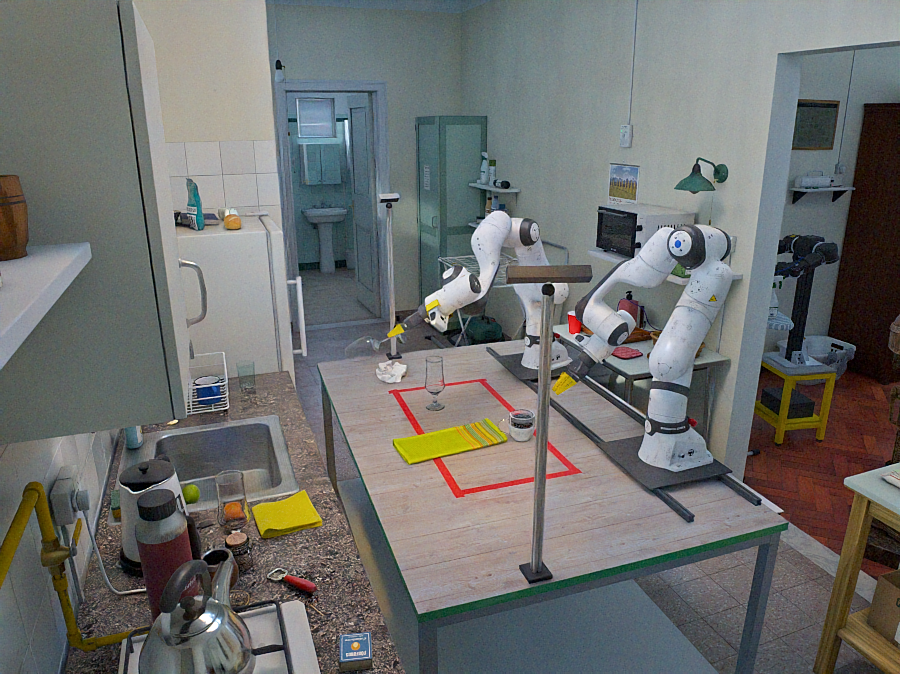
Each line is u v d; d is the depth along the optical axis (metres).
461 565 1.551
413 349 5.611
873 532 2.895
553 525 1.706
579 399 2.493
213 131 2.900
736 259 3.073
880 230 4.660
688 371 1.910
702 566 2.818
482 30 5.421
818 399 4.537
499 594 1.452
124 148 0.872
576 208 4.367
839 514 3.177
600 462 2.025
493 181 5.345
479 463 2.024
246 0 2.793
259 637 1.160
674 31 3.277
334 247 8.779
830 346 5.027
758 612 1.794
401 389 2.595
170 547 1.187
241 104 2.908
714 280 1.740
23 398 0.916
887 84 4.693
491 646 2.091
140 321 0.943
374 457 2.063
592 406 2.430
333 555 1.513
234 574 1.365
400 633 2.148
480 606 1.444
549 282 1.300
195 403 2.298
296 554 1.516
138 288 0.930
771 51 2.733
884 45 2.354
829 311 5.151
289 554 1.516
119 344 0.942
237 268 2.512
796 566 2.803
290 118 8.110
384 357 2.956
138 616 1.314
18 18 0.787
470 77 5.768
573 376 2.104
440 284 5.823
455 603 1.425
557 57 4.365
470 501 1.819
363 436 2.204
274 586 1.408
